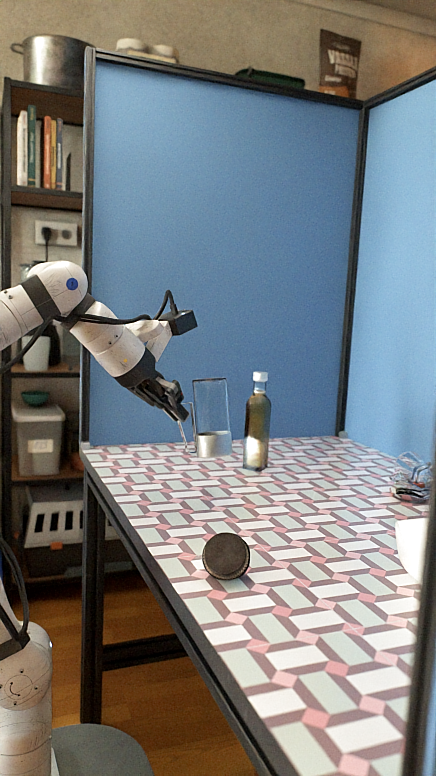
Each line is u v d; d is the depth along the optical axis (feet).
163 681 5.985
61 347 8.149
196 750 5.086
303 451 5.157
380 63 9.199
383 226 5.217
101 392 4.958
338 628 2.333
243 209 5.162
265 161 5.168
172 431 5.234
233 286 5.235
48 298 2.871
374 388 5.357
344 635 2.285
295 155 5.259
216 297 5.194
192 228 5.026
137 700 5.684
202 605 2.459
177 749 5.088
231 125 5.013
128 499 3.712
